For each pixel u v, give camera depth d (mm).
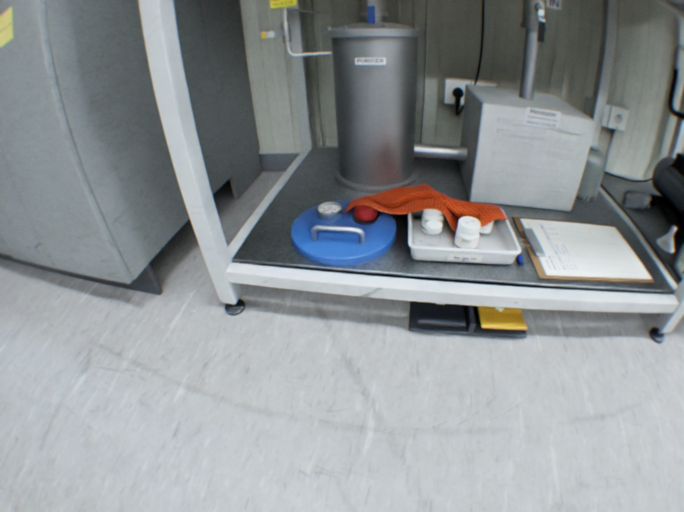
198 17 768
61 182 527
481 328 657
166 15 373
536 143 695
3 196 607
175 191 825
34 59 360
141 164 682
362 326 699
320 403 558
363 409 545
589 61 857
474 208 695
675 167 695
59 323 703
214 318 729
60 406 507
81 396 537
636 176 1048
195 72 821
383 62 685
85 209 559
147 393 563
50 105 418
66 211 577
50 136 461
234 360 636
